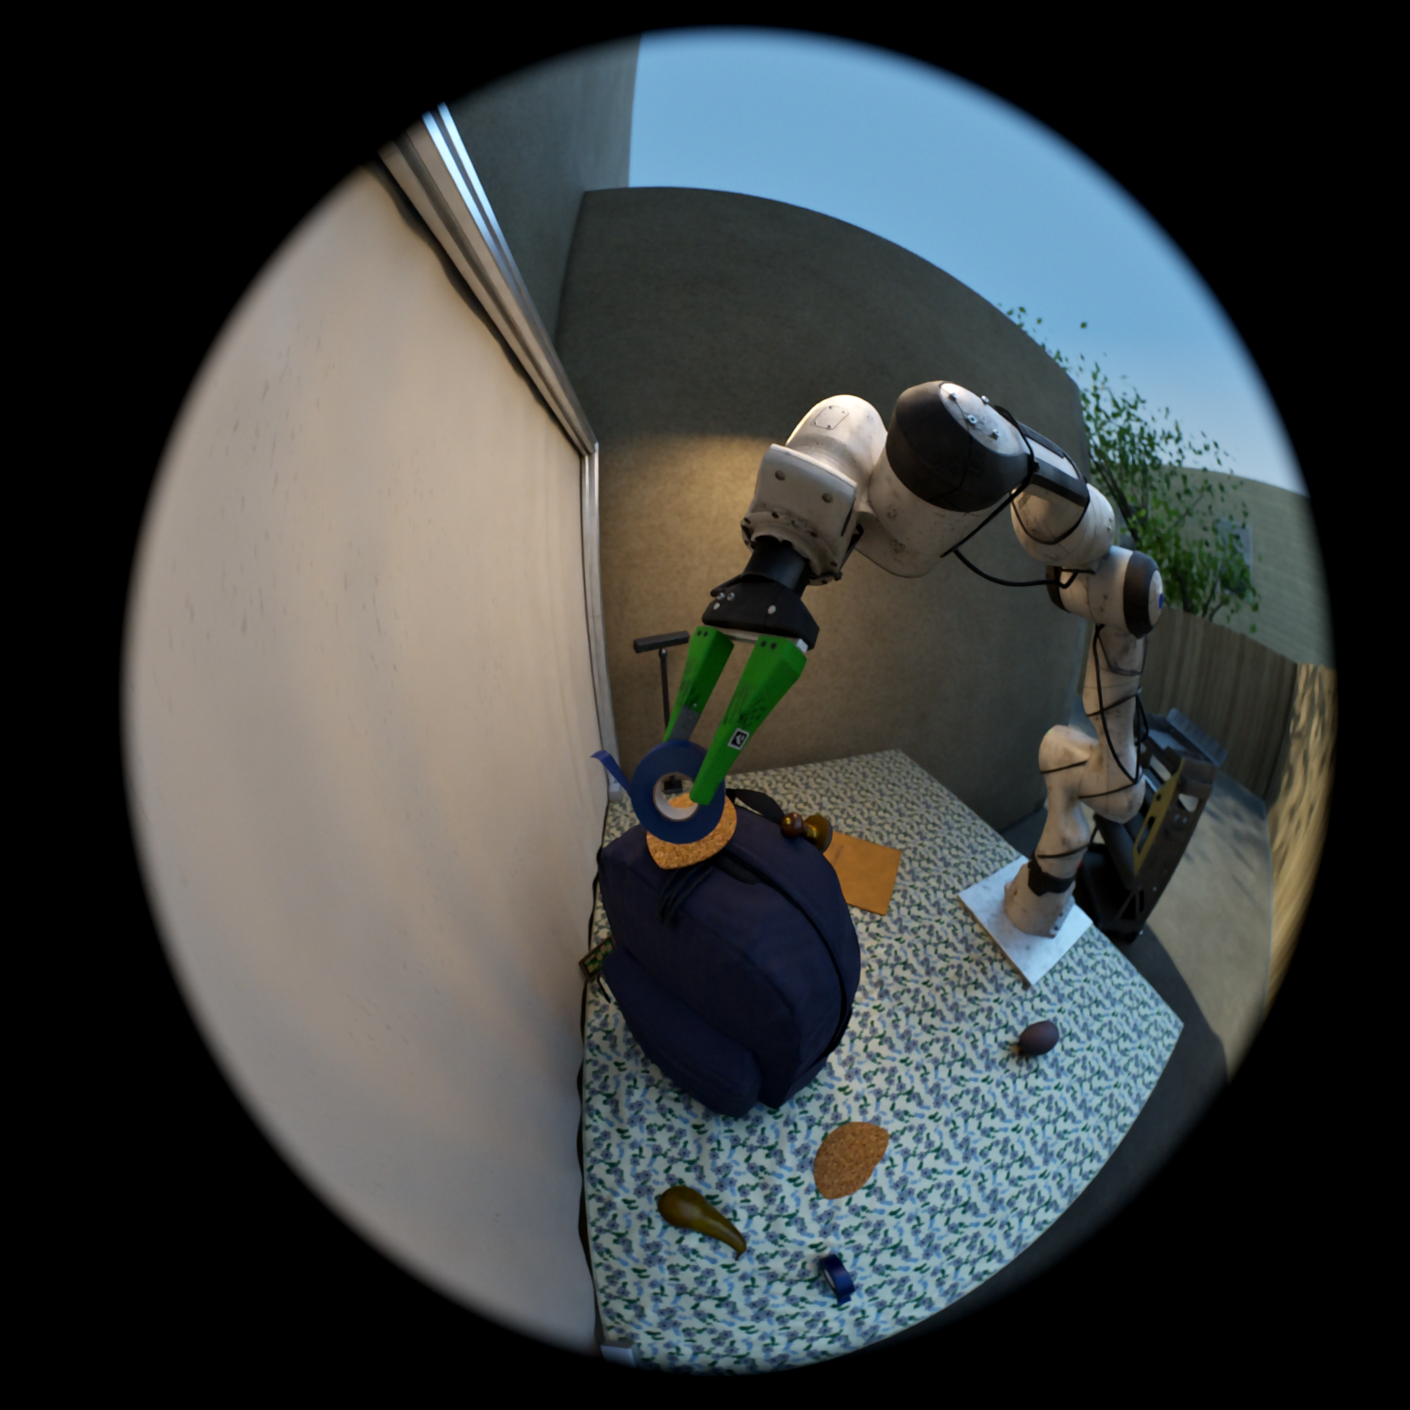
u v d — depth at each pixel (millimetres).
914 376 953
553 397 454
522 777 422
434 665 242
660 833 253
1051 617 1478
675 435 899
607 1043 407
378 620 161
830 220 645
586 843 732
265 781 61
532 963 336
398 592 181
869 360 911
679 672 1123
